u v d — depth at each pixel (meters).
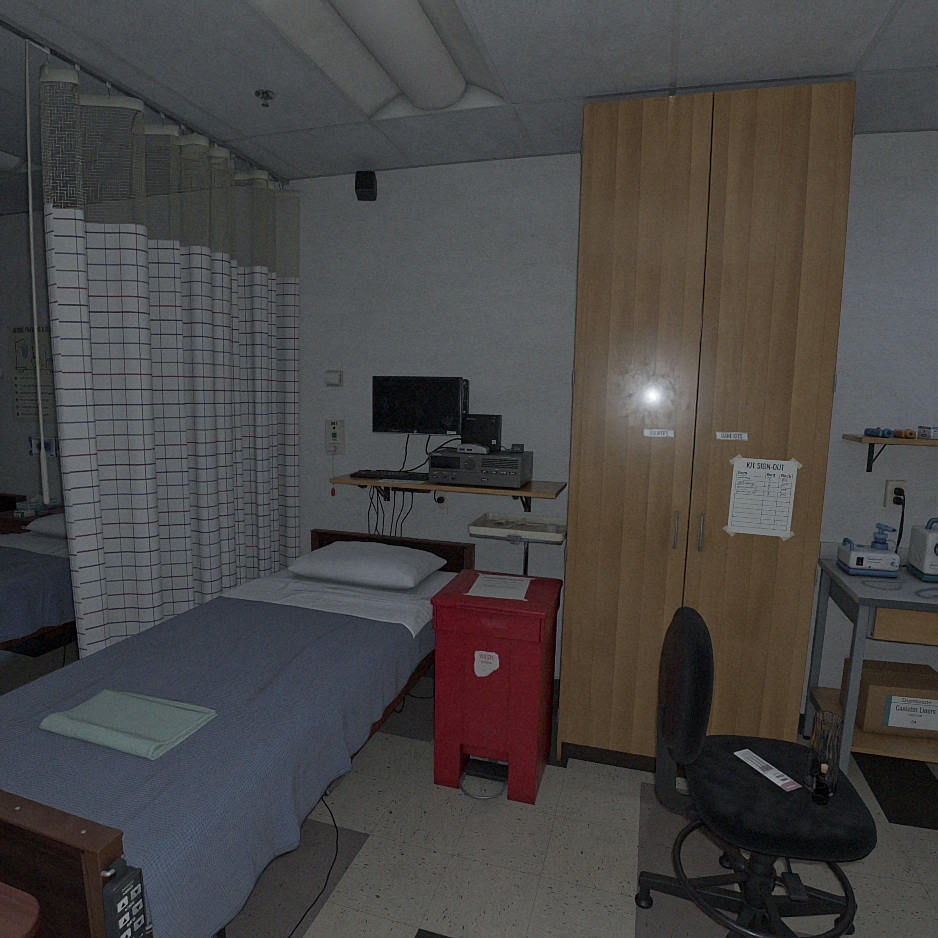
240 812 1.284
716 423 2.173
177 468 2.529
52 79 1.901
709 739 1.767
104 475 2.265
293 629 2.173
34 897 0.920
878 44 1.778
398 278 3.053
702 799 1.509
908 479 2.504
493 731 2.251
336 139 2.642
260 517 3.052
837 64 1.907
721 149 2.059
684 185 2.108
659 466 2.249
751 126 2.023
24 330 3.835
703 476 2.208
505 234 2.872
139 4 1.676
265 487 3.049
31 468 3.960
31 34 1.786
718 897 1.661
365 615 2.322
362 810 2.188
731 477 2.180
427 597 2.556
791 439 2.107
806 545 2.133
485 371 2.981
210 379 2.607
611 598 2.360
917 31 1.696
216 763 1.367
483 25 1.783
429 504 3.151
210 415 2.624
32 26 1.766
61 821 0.991
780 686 2.215
